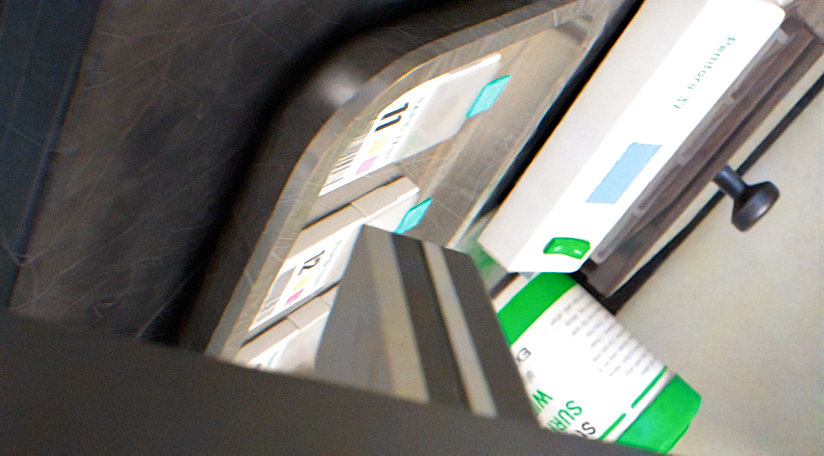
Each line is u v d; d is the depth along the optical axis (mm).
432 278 111
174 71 186
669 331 891
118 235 217
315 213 291
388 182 322
